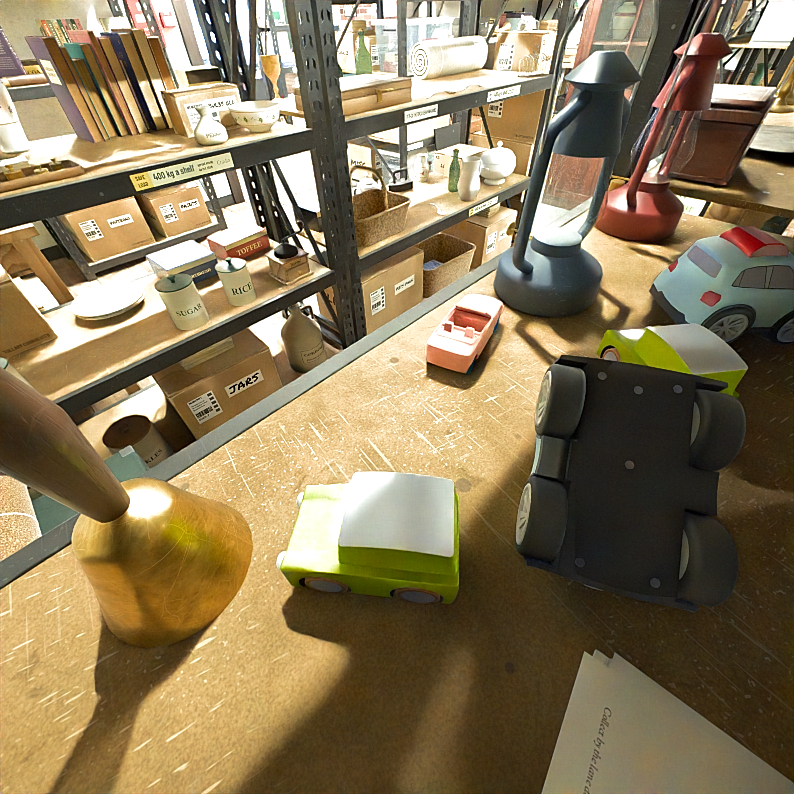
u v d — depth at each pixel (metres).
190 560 0.225
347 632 0.236
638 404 0.235
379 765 0.195
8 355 1.235
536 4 5.556
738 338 0.430
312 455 0.331
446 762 0.195
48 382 1.148
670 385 0.235
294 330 1.737
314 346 1.800
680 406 0.231
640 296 0.496
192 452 0.335
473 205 2.078
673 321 0.456
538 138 2.253
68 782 0.193
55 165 0.924
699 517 0.217
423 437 0.342
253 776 0.193
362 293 1.839
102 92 1.138
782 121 1.161
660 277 0.461
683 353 0.307
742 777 0.182
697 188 0.771
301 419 0.360
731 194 0.743
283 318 2.236
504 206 2.699
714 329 0.404
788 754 0.194
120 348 1.257
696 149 0.757
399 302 2.087
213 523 0.247
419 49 1.913
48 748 0.202
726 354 0.306
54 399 1.096
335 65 1.185
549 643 0.230
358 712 0.209
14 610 0.249
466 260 2.383
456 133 3.534
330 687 0.217
